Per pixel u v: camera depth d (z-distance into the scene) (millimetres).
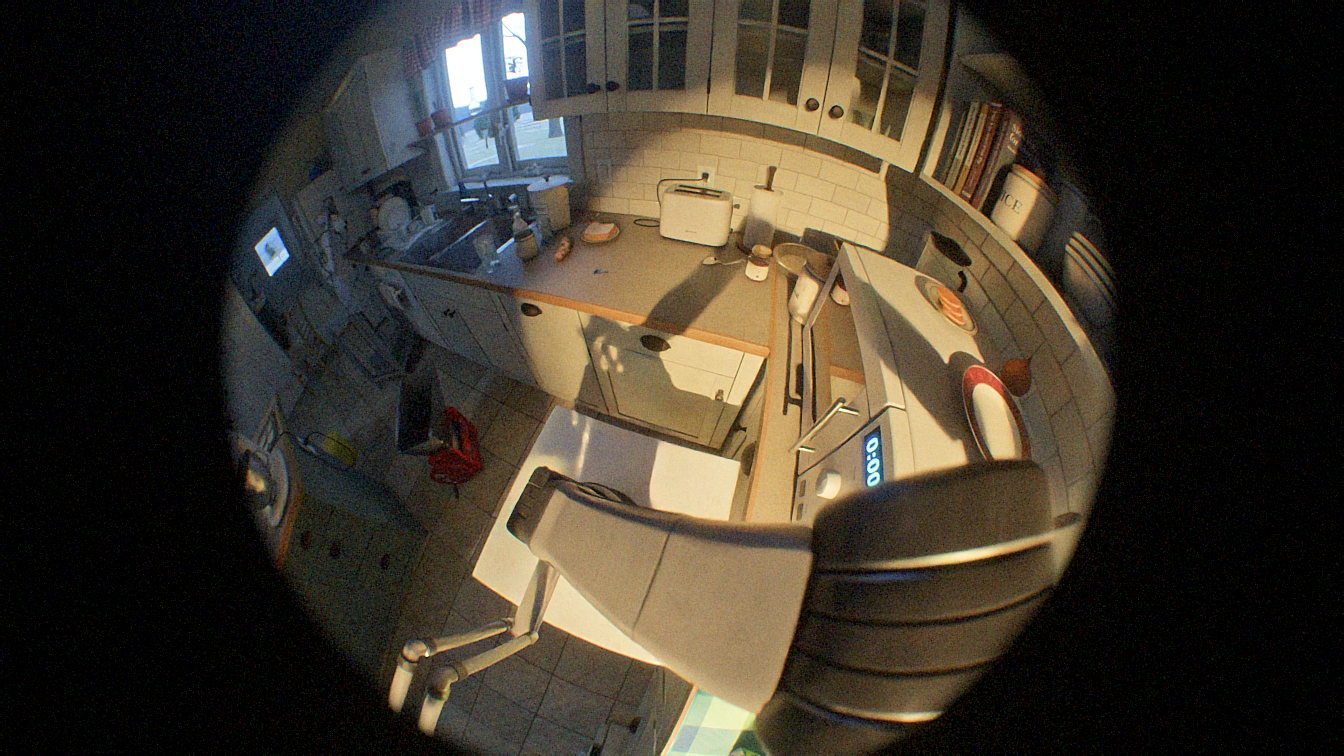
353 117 565
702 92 516
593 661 711
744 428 862
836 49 322
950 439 221
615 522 124
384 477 1100
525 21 378
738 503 619
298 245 2175
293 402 1148
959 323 342
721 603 59
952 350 316
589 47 456
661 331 826
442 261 1044
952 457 206
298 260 2284
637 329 853
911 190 694
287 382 1079
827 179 819
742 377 868
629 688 627
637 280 867
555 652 715
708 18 355
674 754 126
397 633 489
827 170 794
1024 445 175
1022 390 215
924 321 357
